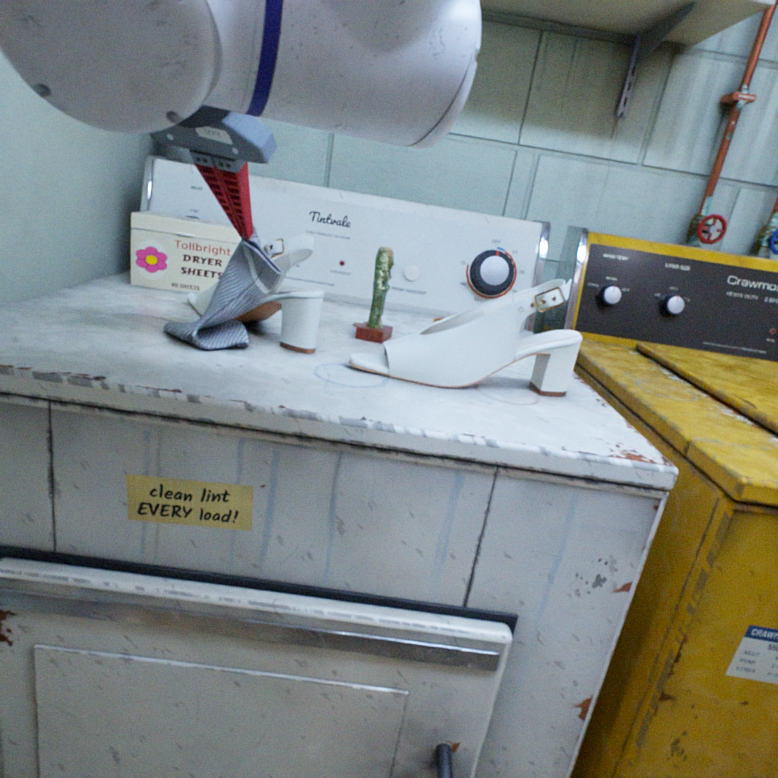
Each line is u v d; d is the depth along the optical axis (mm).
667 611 566
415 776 573
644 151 1129
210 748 560
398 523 510
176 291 844
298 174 1146
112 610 509
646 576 613
